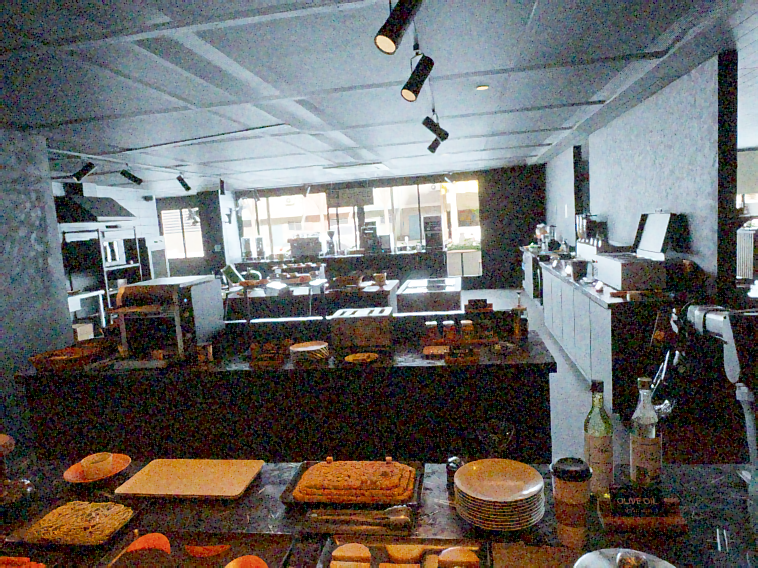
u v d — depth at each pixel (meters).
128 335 2.924
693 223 3.839
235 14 2.276
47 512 1.330
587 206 10.745
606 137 5.989
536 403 2.450
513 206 10.978
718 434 3.537
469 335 2.846
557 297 6.000
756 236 7.694
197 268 12.292
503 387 2.465
